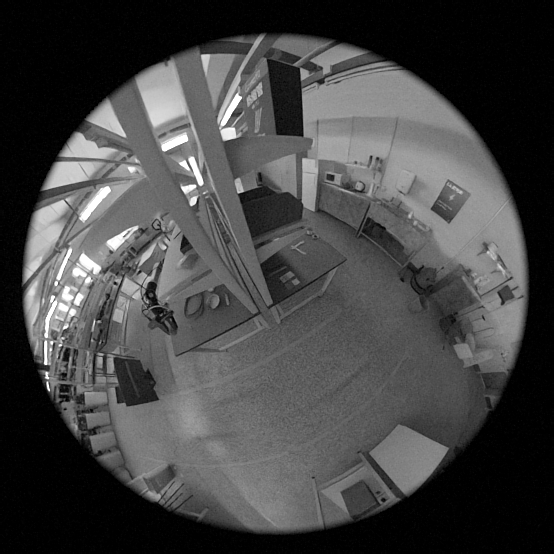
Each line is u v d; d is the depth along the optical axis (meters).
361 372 0.911
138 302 1.823
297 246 0.940
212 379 1.037
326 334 1.236
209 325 0.655
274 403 0.871
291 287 0.742
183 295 0.311
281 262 0.862
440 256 0.812
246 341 1.293
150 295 0.365
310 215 2.678
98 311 0.679
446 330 0.677
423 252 1.126
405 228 1.027
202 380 1.021
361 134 0.754
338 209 2.095
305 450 0.467
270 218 0.330
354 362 0.997
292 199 0.309
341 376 0.942
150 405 0.642
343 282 1.571
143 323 1.496
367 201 1.387
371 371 0.883
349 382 0.882
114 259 2.710
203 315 0.696
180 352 0.558
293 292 0.725
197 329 0.644
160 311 0.395
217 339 1.323
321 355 1.116
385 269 1.596
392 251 1.548
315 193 2.261
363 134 0.729
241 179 0.460
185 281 0.305
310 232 0.982
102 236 0.066
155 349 1.219
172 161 0.114
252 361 1.159
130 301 1.664
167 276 0.320
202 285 0.332
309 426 0.663
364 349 1.049
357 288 1.490
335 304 1.416
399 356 0.862
